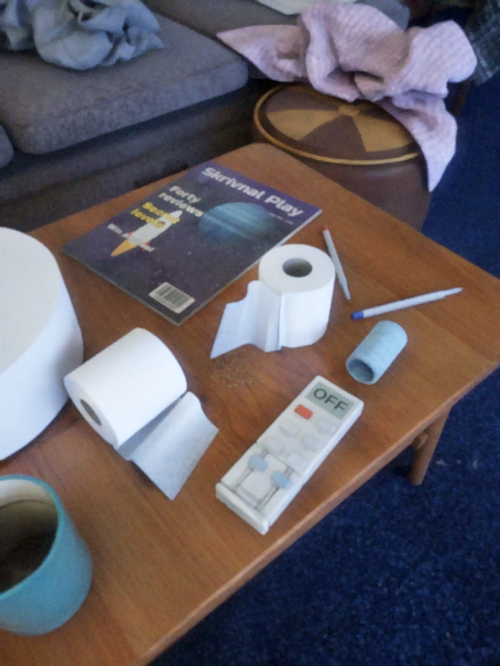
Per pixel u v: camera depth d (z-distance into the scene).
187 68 1.048
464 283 0.610
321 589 0.785
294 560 0.814
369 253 0.649
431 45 0.935
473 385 0.522
